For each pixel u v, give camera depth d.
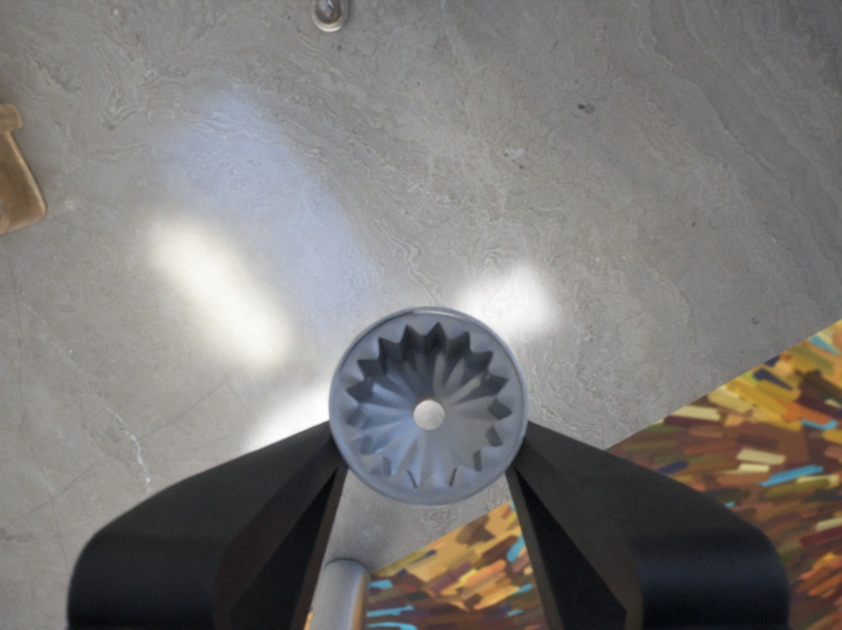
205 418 0.369
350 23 0.280
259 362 0.353
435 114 0.296
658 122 0.296
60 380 0.360
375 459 0.118
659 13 0.276
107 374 0.358
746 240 0.319
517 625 0.439
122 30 0.282
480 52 0.285
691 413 0.364
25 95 0.295
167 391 0.362
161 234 0.323
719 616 0.065
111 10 0.279
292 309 0.339
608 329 0.341
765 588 0.065
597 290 0.332
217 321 0.343
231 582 0.070
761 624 0.065
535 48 0.283
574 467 0.096
